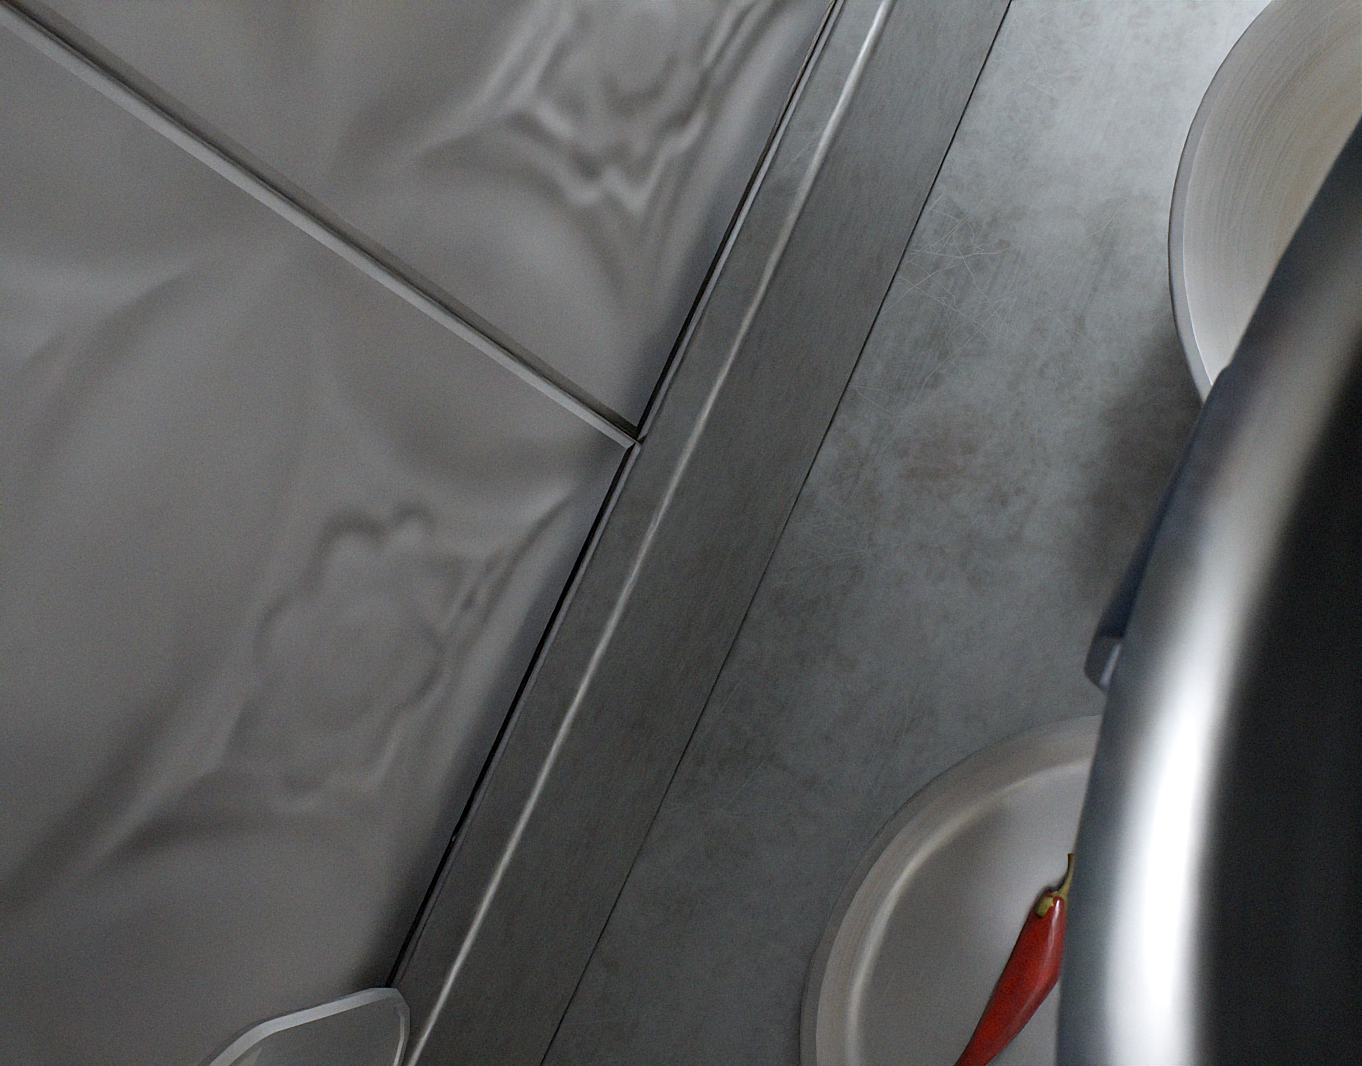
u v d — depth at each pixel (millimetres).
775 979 408
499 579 378
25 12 216
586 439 392
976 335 440
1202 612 62
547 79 331
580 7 332
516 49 318
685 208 397
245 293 275
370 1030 251
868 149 410
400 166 300
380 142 293
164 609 282
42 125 226
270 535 302
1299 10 361
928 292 450
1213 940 53
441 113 305
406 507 337
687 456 380
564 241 356
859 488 440
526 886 379
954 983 388
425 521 345
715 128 397
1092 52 452
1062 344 430
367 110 287
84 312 245
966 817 399
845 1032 392
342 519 319
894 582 429
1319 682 62
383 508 330
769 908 415
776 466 425
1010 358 435
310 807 341
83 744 274
